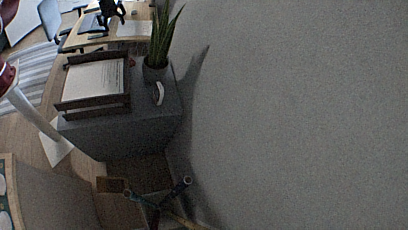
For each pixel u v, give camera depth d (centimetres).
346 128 14.4
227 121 42.1
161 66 61.3
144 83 65.7
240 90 35.7
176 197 83.5
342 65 13.7
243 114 35.9
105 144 67.1
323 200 17.1
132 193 52.4
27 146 57.6
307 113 20.9
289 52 22.0
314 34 16.6
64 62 110.9
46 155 68.7
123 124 55.3
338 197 14.5
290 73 22.9
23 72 71.1
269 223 28.9
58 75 101.9
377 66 8.3
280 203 26.4
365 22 7.7
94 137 55.3
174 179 108.5
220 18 37.6
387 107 7.7
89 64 47.0
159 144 99.1
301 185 22.0
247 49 31.3
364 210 8.9
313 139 20.1
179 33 67.3
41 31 101.5
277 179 27.5
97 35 61.6
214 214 56.7
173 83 72.6
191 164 72.2
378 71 8.3
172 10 75.0
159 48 52.5
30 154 57.5
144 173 107.0
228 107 40.9
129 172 102.0
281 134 26.4
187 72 63.0
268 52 26.3
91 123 46.7
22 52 72.3
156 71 58.4
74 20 142.5
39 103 79.1
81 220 44.4
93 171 88.0
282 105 25.6
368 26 7.5
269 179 29.6
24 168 16.9
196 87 56.9
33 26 82.2
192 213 86.2
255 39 28.5
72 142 50.7
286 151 25.5
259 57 28.7
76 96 39.4
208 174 56.8
